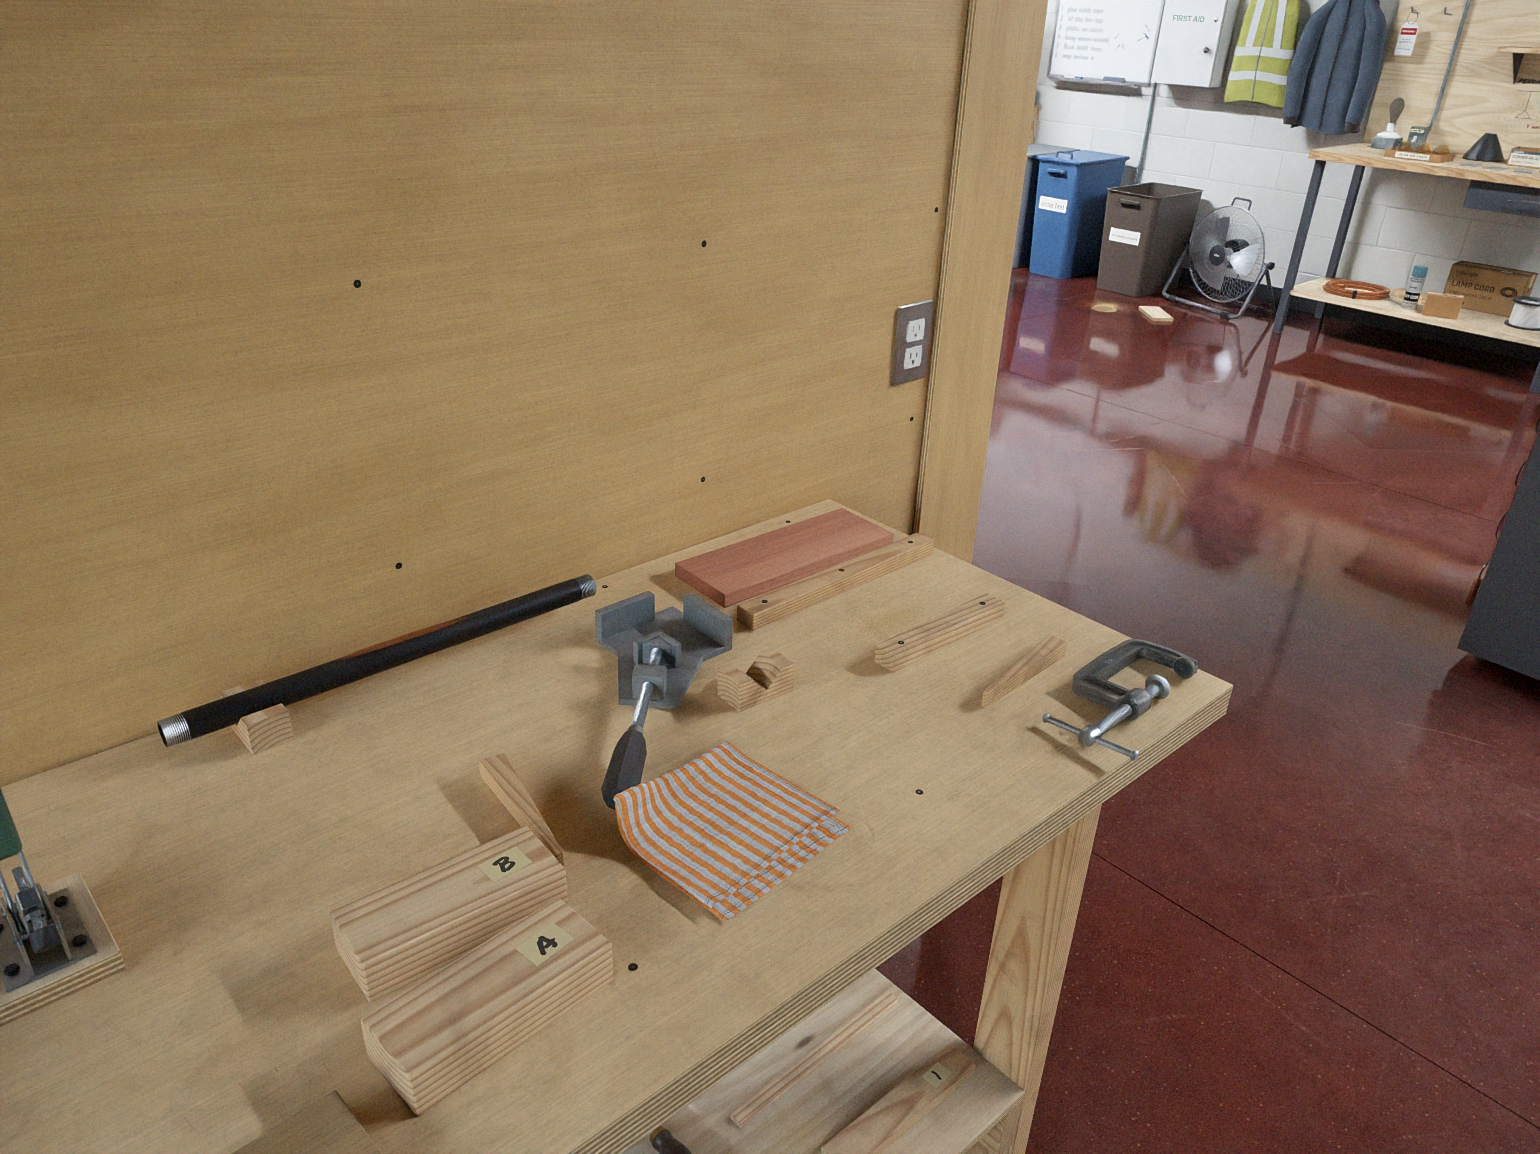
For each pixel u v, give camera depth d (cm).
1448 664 300.2
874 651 123.8
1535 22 518.9
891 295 153.4
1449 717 277.9
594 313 122.2
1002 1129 147.7
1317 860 230.0
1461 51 543.0
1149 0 647.3
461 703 112.3
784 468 152.0
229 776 101.1
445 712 110.9
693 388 135.7
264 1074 74.3
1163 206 627.2
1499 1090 183.0
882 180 144.0
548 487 126.8
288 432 104.5
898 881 92.2
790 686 115.8
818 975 83.2
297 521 108.3
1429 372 537.6
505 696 113.7
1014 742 109.8
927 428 169.0
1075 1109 176.9
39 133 83.6
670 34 115.7
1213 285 634.0
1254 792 248.9
